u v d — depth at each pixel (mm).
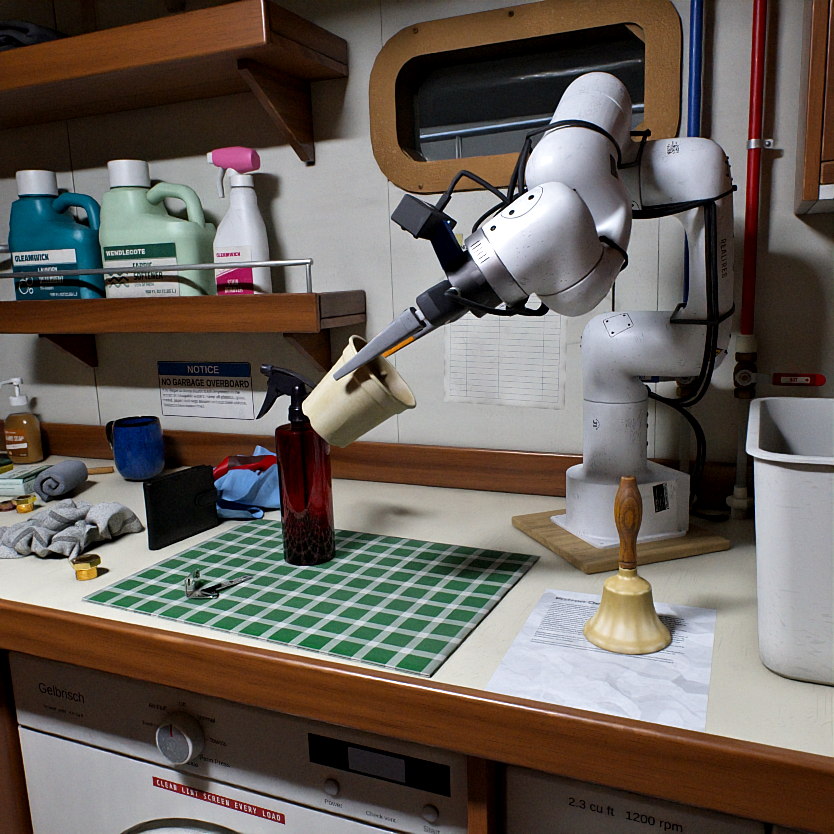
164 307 1278
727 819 615
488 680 686
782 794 531
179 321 1271
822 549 629
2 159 1582
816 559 633
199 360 1472
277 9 1060
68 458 1625
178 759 822
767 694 648
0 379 1700
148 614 845
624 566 740
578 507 996
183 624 821
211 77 1220
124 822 913
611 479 979
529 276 698
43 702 927
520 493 1246
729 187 844
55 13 1462
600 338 961
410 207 678
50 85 1231
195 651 728
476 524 1107
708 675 680
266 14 1038
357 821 773
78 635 789
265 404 974
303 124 1262
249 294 1210
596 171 738
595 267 704
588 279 704
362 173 1270
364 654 734
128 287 1339
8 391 1697
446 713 628
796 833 596
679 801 563
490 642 756
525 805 686
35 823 983
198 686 734
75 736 915
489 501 1214
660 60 1057
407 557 982
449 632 772
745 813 544
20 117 1456
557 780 670
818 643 648
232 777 824
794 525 633
